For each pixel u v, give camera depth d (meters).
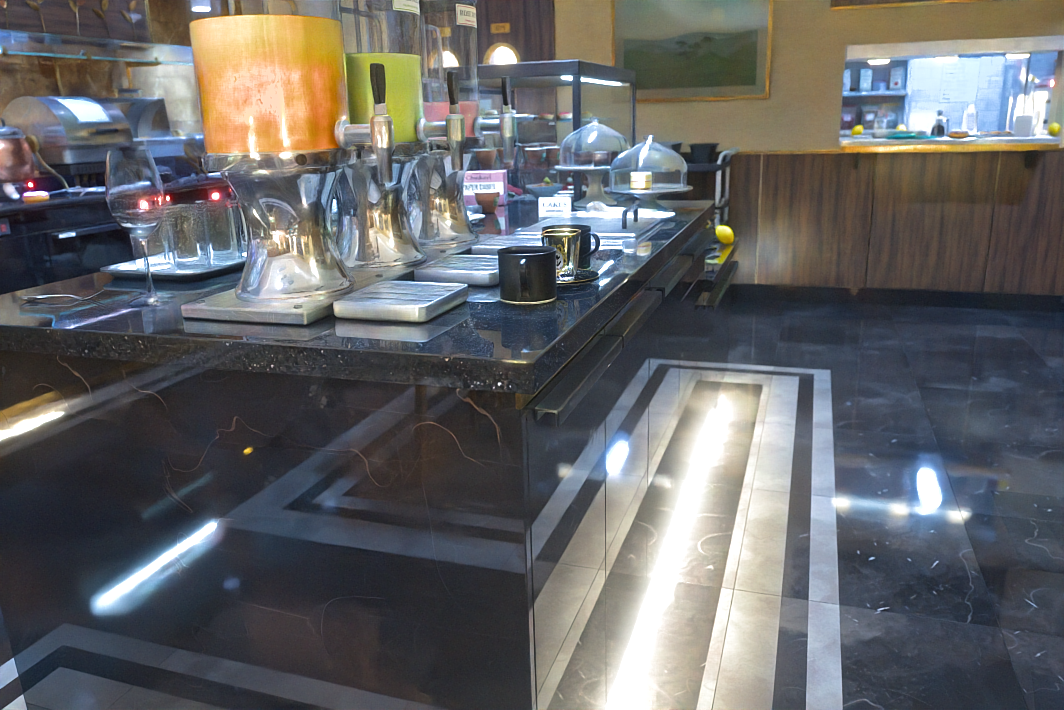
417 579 1.046
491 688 1.057
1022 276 4.630
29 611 1.332
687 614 1.944
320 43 1.045
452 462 0.978
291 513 1.084
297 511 1.080
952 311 4.711
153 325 1.097
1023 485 2.538
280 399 1.036
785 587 2.040
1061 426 2.989
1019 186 4.509
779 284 5.084
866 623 1.885
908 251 4.789
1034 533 2.252
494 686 1.055
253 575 1.140
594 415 1.262
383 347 0.953
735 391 3.482
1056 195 4.463
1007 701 1.620
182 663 1.243
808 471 2.690
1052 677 1.682
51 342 1.110
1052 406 3.189
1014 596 1.966
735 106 4.887
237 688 1.218
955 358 3.835
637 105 5.071
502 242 1.574
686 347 2.201
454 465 0.978
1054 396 3.297
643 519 1.739
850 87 7.629
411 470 1.001
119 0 4.728
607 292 1.209
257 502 1.098
